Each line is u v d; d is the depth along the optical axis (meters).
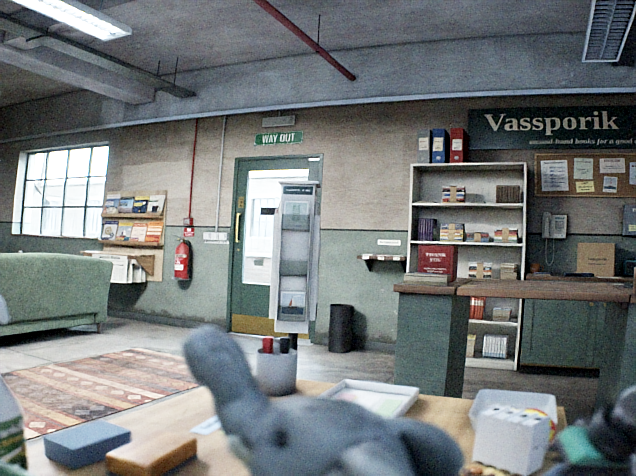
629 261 3.552
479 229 4.119
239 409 0.341
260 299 4.889
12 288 3.574
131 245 5.534
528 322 3.523
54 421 2.210
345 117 4.661
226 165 5.128
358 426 0.310
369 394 0.945
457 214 4.198
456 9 3.698
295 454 0.299
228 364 0.352
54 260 3.907
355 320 4.493
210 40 4.533
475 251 4.120
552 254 3.890
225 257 5.058
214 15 3.971
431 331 2.045
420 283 2.104
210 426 0.741
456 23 3.963
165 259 5.353
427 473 0.352
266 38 4.480
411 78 4.439
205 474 0.570
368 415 0.334
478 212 4.131
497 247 4.052
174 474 0.562
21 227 6.598
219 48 4.743
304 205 2.272
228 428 0.336
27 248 6.309
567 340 3.403
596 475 0.354
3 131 6.745
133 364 3.486
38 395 2.571
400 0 3.611
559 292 1.839
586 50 3.159
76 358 3.521
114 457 0.535
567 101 3.904
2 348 3.578
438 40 4.360
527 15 3.680
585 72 3.852
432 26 4.061
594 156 3.792
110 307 5.635
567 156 3.877
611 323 2.113
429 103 4.362
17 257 3.579
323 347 4.486
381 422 0.332
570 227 3.848
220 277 5.067
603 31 2.843
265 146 4.967
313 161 4.769
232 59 5.058
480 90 4.193
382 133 4.513
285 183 2.288
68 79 4.673
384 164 4.488
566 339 3.406
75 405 2.482
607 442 0.332
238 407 0.343
